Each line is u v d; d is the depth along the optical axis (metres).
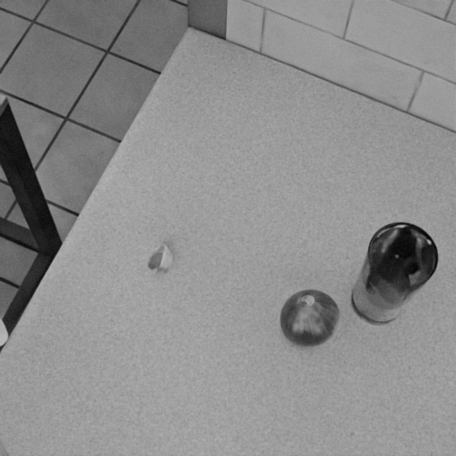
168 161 1.100
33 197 1.554
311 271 1.051
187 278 1.044
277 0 1.056
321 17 1.049
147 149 1.105
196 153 1.105
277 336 1.020
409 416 0.990
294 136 1.118
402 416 0.989
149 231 1.064
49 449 0.966
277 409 0.989
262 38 1.138
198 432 0.977
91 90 2.180
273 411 0.988
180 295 1.036
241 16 1.116
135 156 1.101
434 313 1.035
